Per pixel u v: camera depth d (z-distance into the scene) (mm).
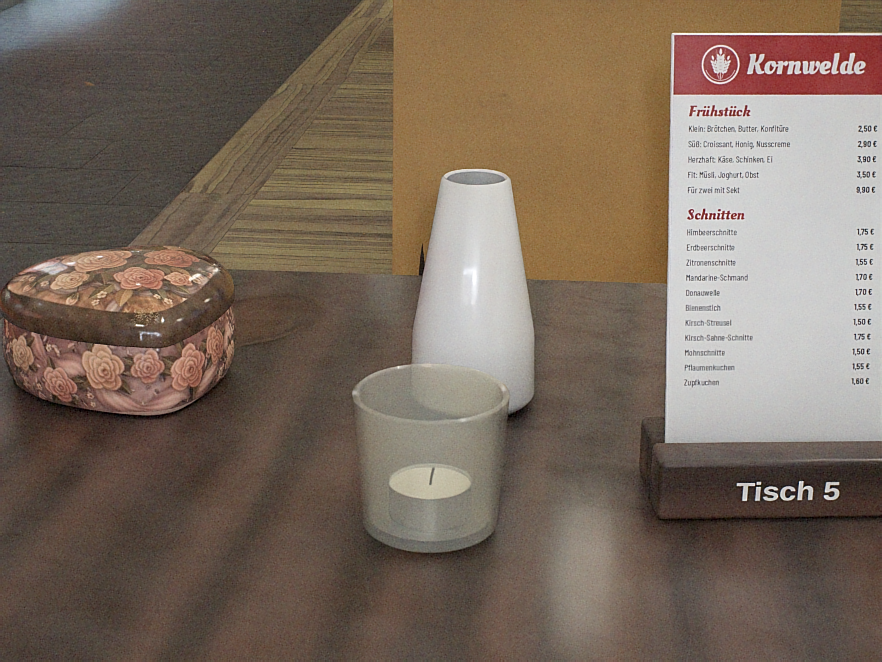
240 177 4234
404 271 1582
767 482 743
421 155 1556
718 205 752
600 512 756
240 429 842
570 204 1560
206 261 908
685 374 761
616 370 926
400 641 646
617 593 684
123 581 690
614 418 861
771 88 747
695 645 646
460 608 671
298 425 848
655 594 684
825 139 751
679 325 758
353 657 635
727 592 686
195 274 884
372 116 4930
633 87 1534
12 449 816
